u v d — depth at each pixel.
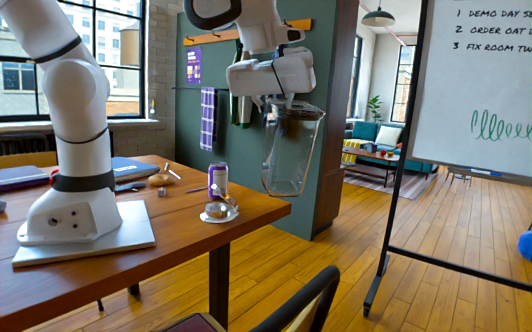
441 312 1.428
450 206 3.210
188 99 2.940
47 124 2.043
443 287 1.652
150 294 1.433
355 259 1.945
